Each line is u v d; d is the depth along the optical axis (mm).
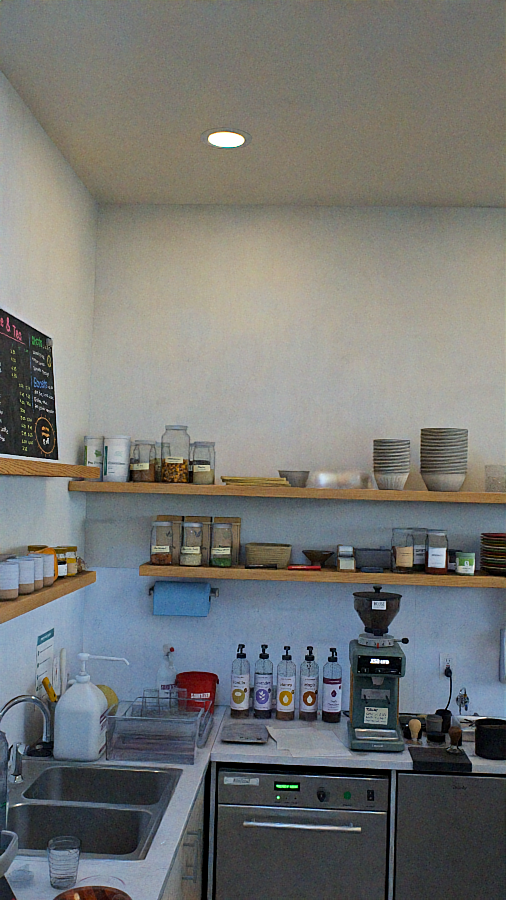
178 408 3629
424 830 2879
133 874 1977
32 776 2611
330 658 3351
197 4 2130
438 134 2872
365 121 2789
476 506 3540
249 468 3600
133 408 3639
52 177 3035
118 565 3612
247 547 3355
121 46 2348
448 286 3588
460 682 3499
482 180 3284
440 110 2689
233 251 3646
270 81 2531
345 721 3351
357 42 2292
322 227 3630
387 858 2939
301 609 3549
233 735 3059
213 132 2899
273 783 2919
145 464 3342
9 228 2618
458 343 3575
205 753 2899
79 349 3462
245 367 3621
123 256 3672
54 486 3167
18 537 2780
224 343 3630
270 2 2112
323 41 2292
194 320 3642
